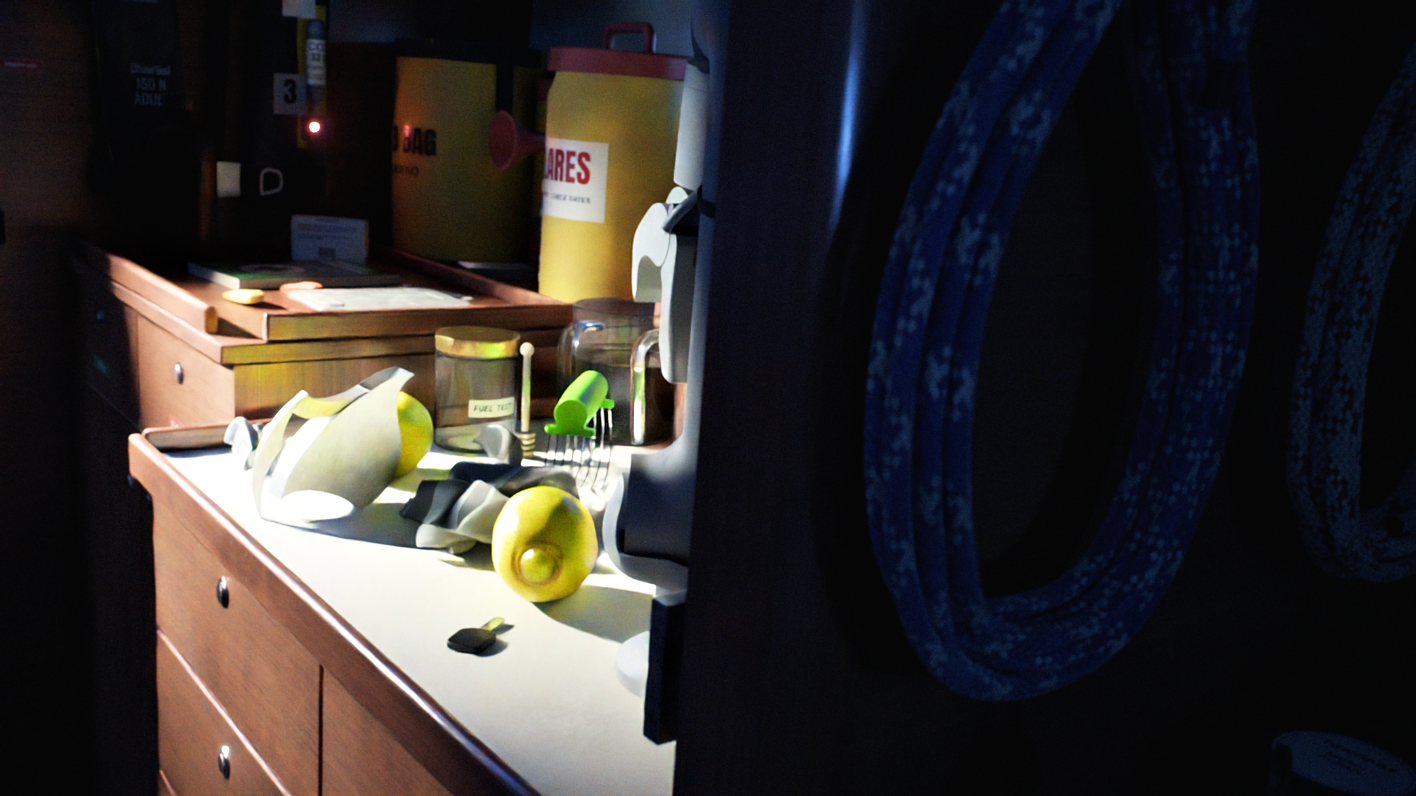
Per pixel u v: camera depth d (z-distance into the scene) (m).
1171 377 0.516
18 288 1.754
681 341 0.892
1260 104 0.567
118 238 1.815
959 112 0.417
